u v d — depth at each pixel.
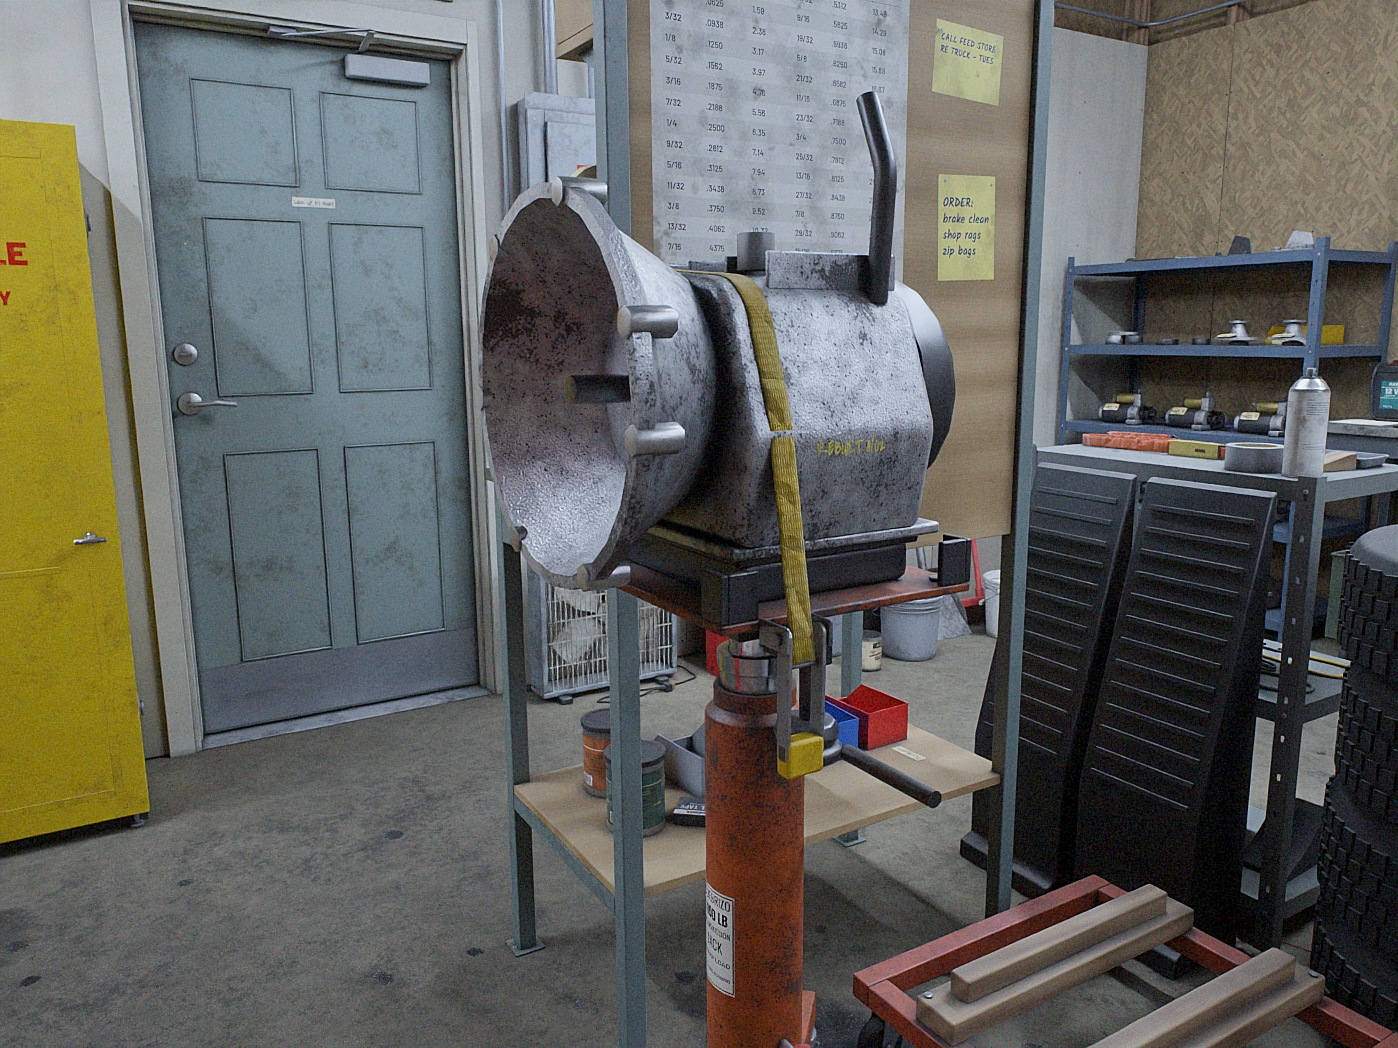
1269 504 1.857
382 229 3.158
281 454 3.103
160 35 2.787
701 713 3.272
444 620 3.440
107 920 2.141
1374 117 3.890
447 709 3.325
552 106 3.170
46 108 2.596
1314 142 4.083
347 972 1.960
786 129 1.525
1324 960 1.740
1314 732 3.079
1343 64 3.964
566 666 3.590
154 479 2.830
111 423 2.772
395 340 3.227
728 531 0.930
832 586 1.011
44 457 2.311
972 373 1.794
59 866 2.360
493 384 1.097
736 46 1.462
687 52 1.424
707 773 1.142
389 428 3.258
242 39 2.889
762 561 0.954
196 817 2.595
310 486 3.160
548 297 1.053
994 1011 1.561
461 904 2.190
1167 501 2.022
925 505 1.783
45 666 2.372
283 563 3.152
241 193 2.944
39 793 2.404
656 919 2.128
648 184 1.424
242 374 3.015
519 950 2.018
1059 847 2.154
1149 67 4.657
